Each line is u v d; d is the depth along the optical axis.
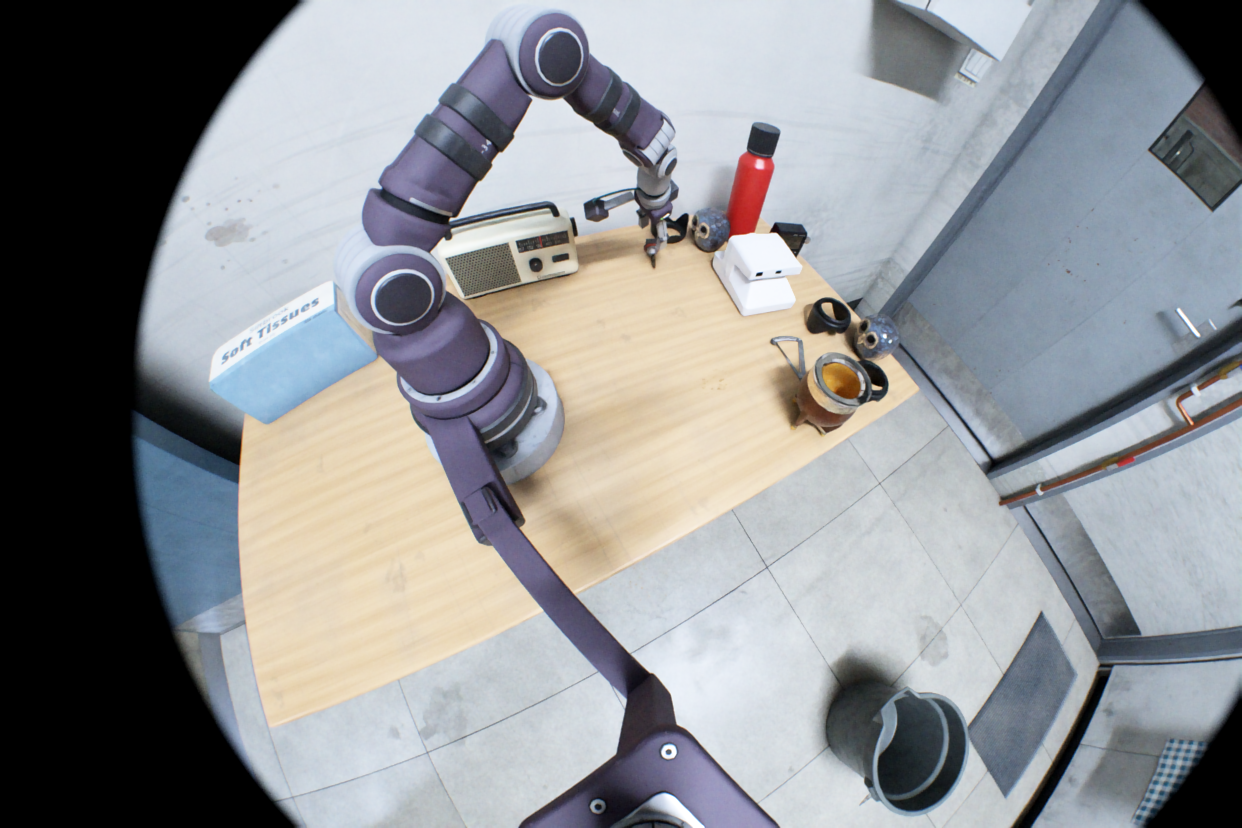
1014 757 0.829
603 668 0.200
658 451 0.435
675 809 0.065
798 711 0.868
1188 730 0.466
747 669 0.908
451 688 0.714
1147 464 0.860
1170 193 0.546
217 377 0.229
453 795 0.568
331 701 0.212
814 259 1.152
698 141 0.577
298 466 0.312
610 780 0.067
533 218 0.455
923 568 1.160
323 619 0.248
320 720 0.538
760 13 0.400
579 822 0.059
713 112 0.536
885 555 1.160
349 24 0.171
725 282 0.595
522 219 0.450
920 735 0.767
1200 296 0.575
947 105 0.751
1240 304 0.465
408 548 0.314
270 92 0.163
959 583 1.154
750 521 1.133
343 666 0.234
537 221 0.453
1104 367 0.927
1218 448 0.619
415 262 0.176
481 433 0.295
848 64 0.544
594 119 0.224
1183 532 0.760
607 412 0.447
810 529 1.158
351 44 0.190
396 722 0.620
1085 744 0.766
